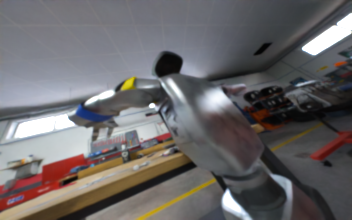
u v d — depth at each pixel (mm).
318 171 874
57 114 3119
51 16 1408
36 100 2698
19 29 1426
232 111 205
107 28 1736
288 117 3177
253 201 134
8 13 1272
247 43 3268
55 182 1763
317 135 1584
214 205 891
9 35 1449
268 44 3682
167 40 2292
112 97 173
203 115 147
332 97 843
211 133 132
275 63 5134
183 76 206
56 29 1546
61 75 2265
